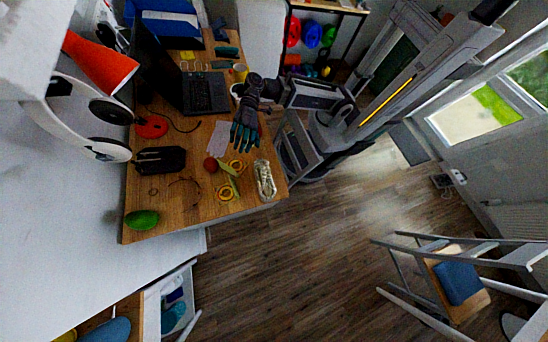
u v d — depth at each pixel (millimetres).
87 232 381
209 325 924
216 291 995
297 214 1306
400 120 659
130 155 346
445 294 846
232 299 994
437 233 1503
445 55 361
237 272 1058
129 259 478
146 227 435
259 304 1011
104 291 387
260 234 1185
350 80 802
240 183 588
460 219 1630
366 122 626
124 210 480
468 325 1212
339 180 1530
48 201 323
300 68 1903
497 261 623
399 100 497
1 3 156
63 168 362
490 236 1616
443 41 360
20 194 286
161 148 564
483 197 1609
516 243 747
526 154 1305
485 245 804
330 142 758
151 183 526
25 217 286
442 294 843
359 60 2215
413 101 534
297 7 1176
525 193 1354
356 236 1329
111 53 324
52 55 185
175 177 550
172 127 628
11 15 158
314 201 1386
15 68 150
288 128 1676
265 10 958
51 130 238
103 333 432
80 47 297
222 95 729
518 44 1296
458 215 1646
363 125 644
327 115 739
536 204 1252
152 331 569
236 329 940
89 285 359
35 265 284
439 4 1597
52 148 351
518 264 570
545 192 1261
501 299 1355
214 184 567
